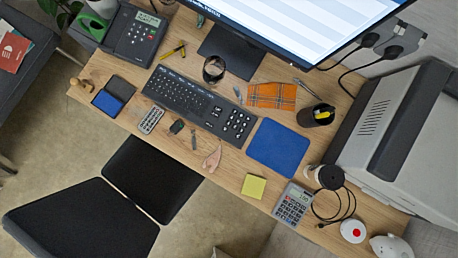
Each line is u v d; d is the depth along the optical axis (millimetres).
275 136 659
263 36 542
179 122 654
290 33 480
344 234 615
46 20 1313
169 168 920
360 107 617
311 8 391
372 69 641
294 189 628
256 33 546
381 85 586
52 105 1407
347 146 573
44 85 1421
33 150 1376
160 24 655
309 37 460
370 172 463
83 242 546
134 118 666
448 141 482
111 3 905
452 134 484
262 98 673
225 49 679
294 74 684
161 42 693
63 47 1449
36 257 485
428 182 474
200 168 651
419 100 461
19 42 985
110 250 580
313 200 644
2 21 1000
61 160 1370
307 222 637
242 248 1322
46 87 1419
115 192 856
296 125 667
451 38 446
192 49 691
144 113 668
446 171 476
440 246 555
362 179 550
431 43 478
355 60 645
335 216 636
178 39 694
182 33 696
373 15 341
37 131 1389
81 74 680
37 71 1035
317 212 640
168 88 659
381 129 495
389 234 592
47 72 1430
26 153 1373
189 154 656
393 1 307
